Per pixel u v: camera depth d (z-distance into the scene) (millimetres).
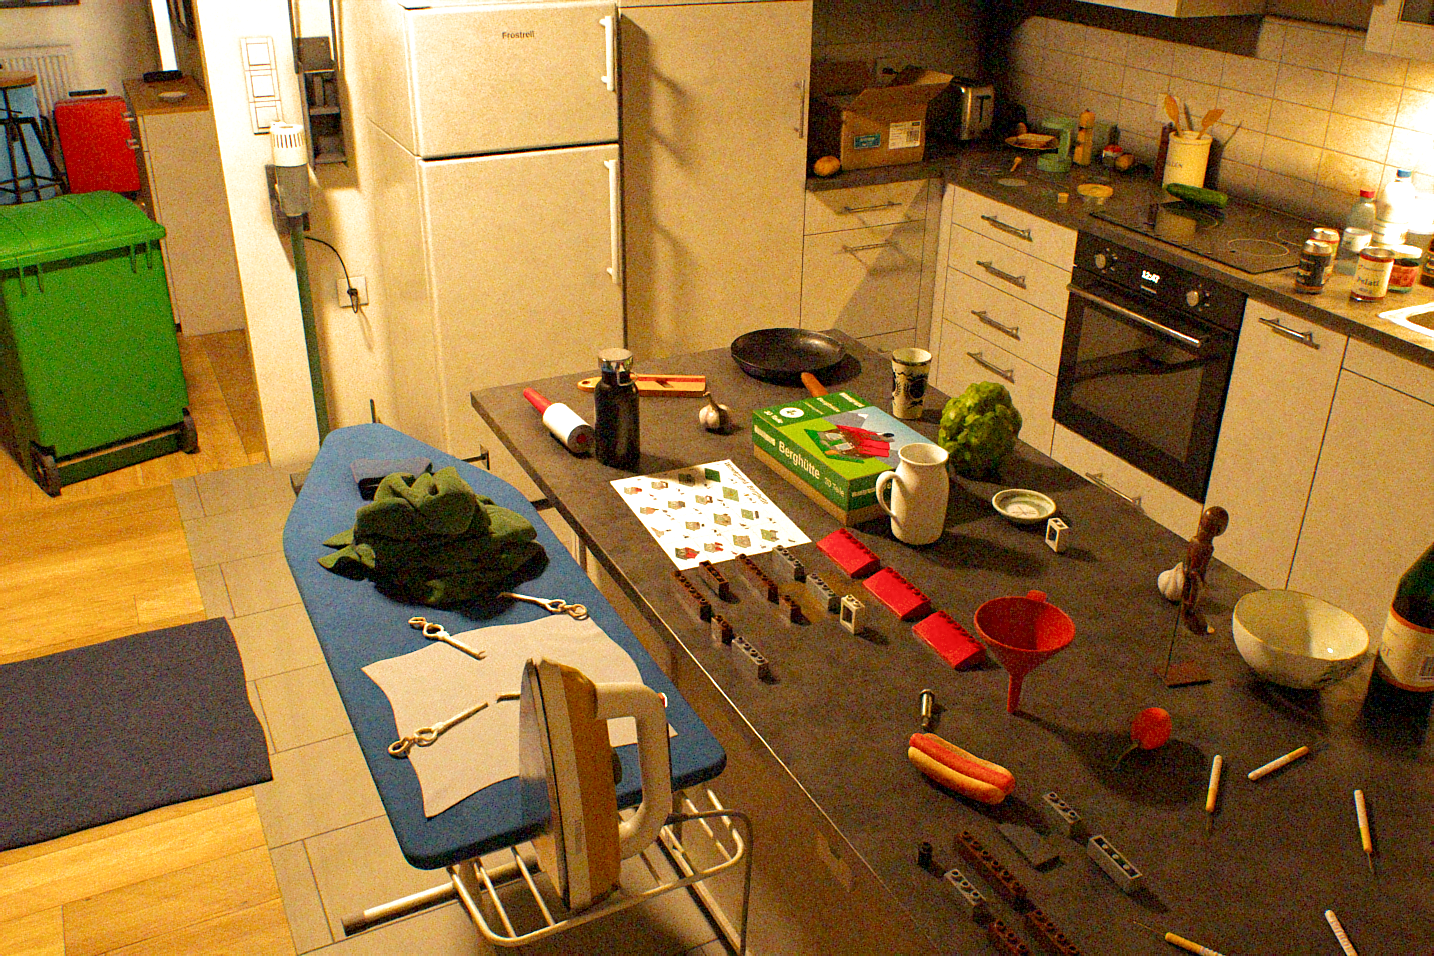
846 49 4363
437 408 3594
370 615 1708
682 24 3450
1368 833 1318
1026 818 1344
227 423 4337
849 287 4078
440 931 2347
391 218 3648
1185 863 1287
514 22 3169
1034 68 4418
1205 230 3395
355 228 3845
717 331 3914
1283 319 3000
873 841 1310
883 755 1434
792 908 1960
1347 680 1575
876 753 1437
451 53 3129
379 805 2648
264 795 2668
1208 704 1527
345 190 3784
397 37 3181
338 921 2362
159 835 2554
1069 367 3686
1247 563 3250
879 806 1358
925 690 1514
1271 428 3096
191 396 4539
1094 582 1776
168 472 3999
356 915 2340
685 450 2136
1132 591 1757
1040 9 4331
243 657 3113
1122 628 1673
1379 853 1302
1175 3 3383
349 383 4039
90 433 3815
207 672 3038
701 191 3688
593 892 1267
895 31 4423
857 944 1777
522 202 3375
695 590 1700
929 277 4214
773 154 3748
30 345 3605
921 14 4443
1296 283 2957
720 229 3770
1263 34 3551
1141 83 3993
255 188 3662
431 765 1434
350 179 3778
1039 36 4363
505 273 3436
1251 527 3215
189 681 3008
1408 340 2679
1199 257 3190
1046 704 1523
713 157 3661
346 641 1652
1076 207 3605
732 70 3576
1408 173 3029
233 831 2569
